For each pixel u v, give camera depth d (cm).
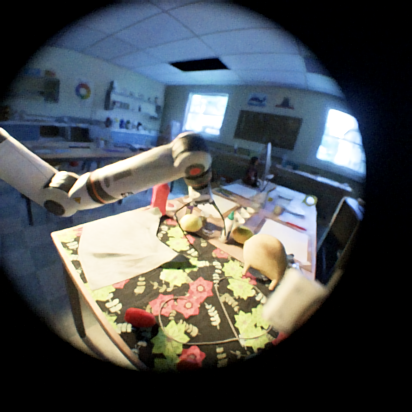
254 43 186.1
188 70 340.6
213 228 78.0
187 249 60.7
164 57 293.8
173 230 70.6
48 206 34.0
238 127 382.3
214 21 160.3
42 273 109.8
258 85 339.2
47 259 122.9
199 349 29.8
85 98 356.5
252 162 165.3
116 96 407.8
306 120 293.2
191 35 201.4
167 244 61.4
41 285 100.6
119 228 64.9
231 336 33.1
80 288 38.6
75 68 317.4
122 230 64.1
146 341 30.0
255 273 54.0
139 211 80.5
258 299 43.9
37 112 298.0
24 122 246.0
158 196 75.9
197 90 440.3
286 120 315.0
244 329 35.0
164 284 44.8
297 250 69.6
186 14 156.4
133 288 41.8
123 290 40.6
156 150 31.4
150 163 29.9
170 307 38.5
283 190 175.3
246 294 45.3
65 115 339.4
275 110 327.7
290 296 11.4
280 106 320.0
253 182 161.6
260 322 36.9
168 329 33.3
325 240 119.0
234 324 36.1
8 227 142.0
